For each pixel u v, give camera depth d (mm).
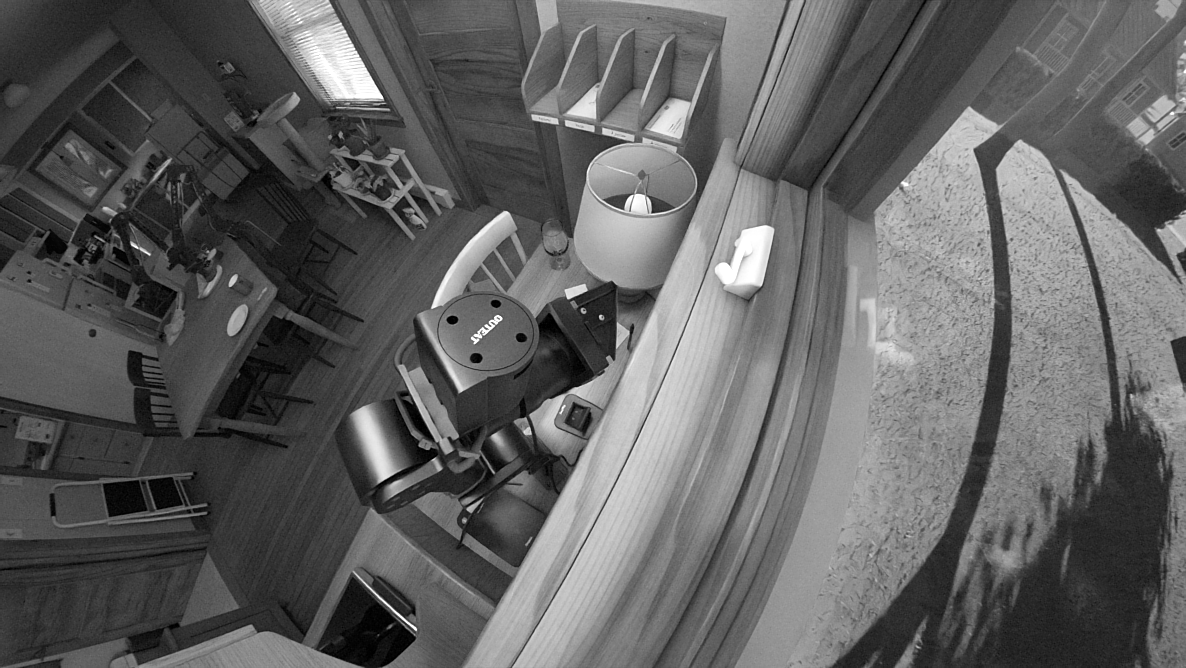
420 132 1549
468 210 2139
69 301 848
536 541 255
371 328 1812
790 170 369
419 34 1010
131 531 774
